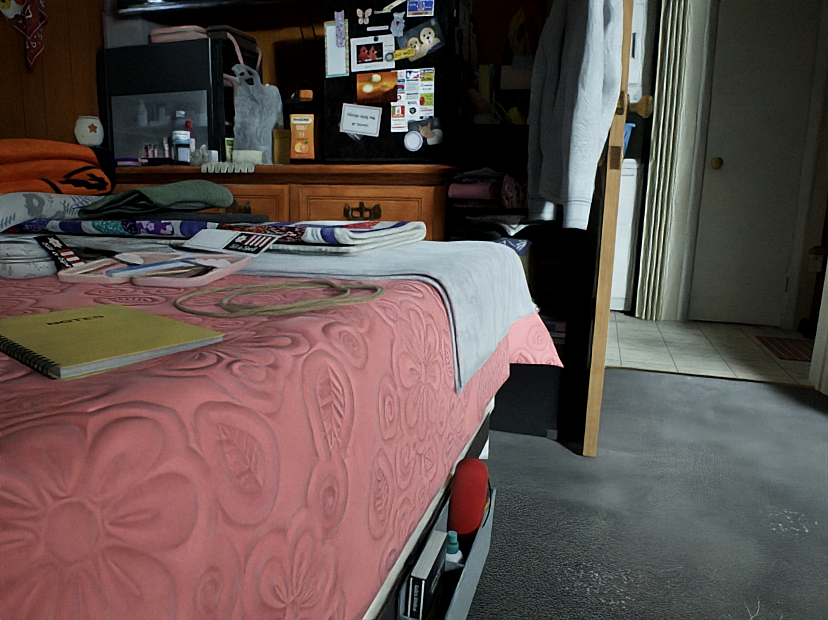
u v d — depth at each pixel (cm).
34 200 131.1
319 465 42.5
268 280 84.3
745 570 108.1
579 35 123.6
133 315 53.4
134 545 26.0
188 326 49.4
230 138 226.9
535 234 202.3
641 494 137.3
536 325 139.2
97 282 77.5
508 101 207.6
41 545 22.1
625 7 132.3
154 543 27.2
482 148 197.4
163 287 76.8
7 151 138.4
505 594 101.5
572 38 130.2
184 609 28.8
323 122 222.4
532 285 182.6
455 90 198.0
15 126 211.5
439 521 88.8
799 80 299.6
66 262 84.1
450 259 94.5
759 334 309.2
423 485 68.4
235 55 240.7
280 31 252.8
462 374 80.8
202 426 32.4
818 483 142.6
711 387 218.2
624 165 342.6
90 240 99.0
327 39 195.8
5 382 37.2
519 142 192.6
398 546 60.9
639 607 98.2
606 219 142.5
